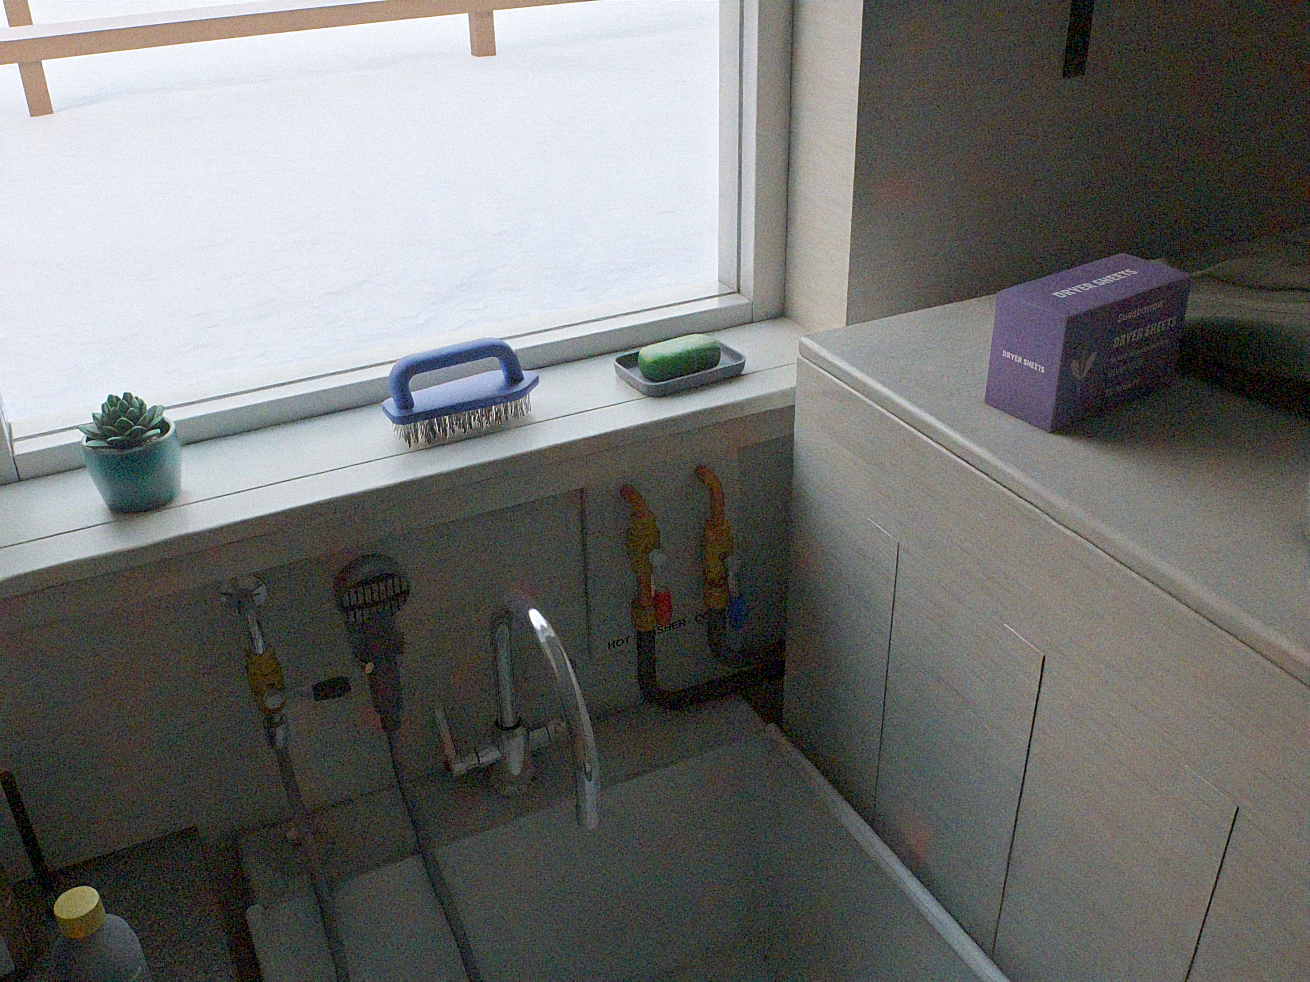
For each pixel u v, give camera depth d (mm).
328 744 1327
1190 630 867
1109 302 1032
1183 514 937
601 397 1317
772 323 1487
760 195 1418
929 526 1125
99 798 1229
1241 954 893
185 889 1216
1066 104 1400
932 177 1360
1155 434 1052
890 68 1274
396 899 1304
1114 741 967
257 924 1213
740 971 1531
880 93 1282
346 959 1275
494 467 1205
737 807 1481
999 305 1061
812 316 1453
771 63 1351
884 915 1295
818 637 1365
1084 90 1403
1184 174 1534
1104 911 1026
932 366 1182
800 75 1355
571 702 1105
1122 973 1023
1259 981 882
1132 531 917
